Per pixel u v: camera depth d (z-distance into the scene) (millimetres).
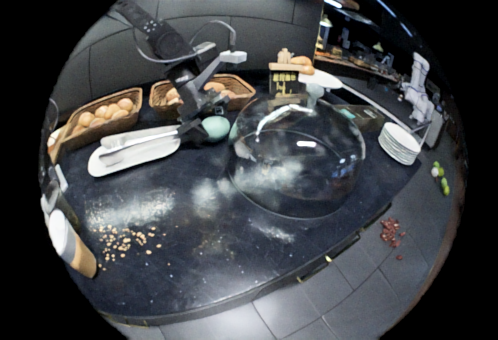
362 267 1052
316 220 305
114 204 274
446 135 4755
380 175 416
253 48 726
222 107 437
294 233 284
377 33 5958
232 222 289
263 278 225
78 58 329
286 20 677
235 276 224
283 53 488
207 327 715
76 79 395
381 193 367
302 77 626
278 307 859
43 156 156
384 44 6587
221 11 547
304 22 711
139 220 264
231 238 268
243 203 319
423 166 2174
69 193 257
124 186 308
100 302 125
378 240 1222
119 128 421
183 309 175
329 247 268
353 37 5772
